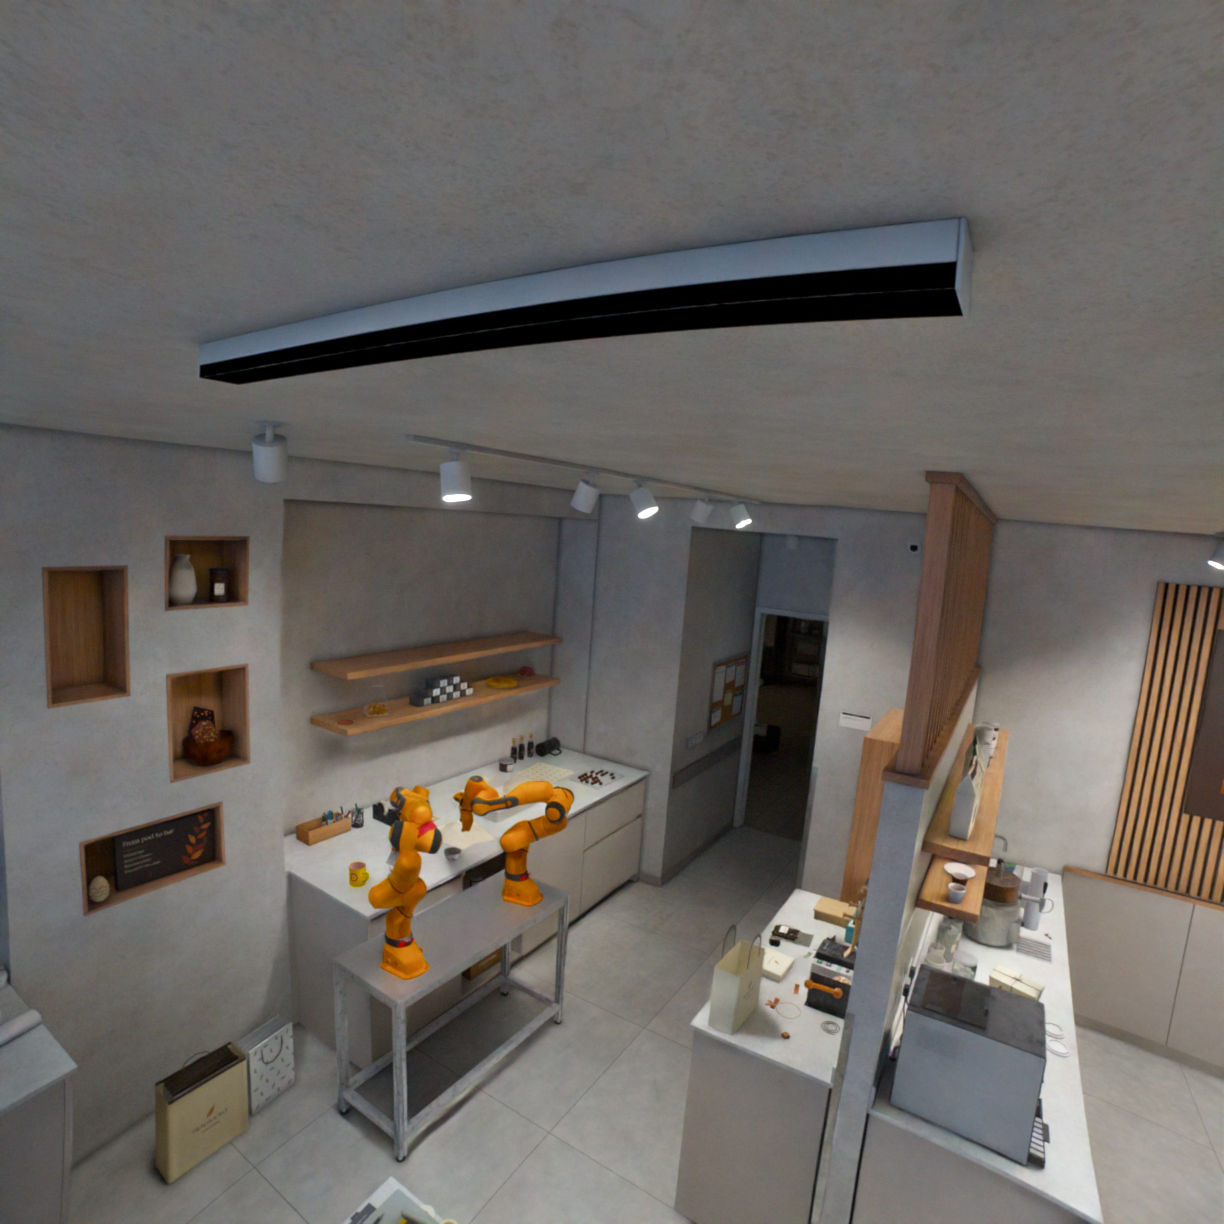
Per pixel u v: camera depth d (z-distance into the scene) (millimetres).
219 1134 2752
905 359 816
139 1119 2849
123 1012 2739
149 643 2691
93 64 340
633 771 5368
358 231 538
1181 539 3535
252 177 446
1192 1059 3654
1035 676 3969
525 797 3436
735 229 500
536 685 5087
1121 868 3755
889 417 1207
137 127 391
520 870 3550
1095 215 417
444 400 1395
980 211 429
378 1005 3217
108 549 2510
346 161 423
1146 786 3670
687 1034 3738
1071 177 378
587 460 2598
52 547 2344
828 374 937
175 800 2853
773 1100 2406
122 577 2581
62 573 2565
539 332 660
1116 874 3775
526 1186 2724
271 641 3191
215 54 323
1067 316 601
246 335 881
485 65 322
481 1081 3272
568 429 1747
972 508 2570
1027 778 4023
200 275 651
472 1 280
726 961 2622
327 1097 3069
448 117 369
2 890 2377
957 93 316
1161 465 1385
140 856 2796
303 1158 2751
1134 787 3701
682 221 494
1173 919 3650
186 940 2949
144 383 1289
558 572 5697
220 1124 2751
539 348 920
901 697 4392
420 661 4078
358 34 304
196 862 3010
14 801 2334
